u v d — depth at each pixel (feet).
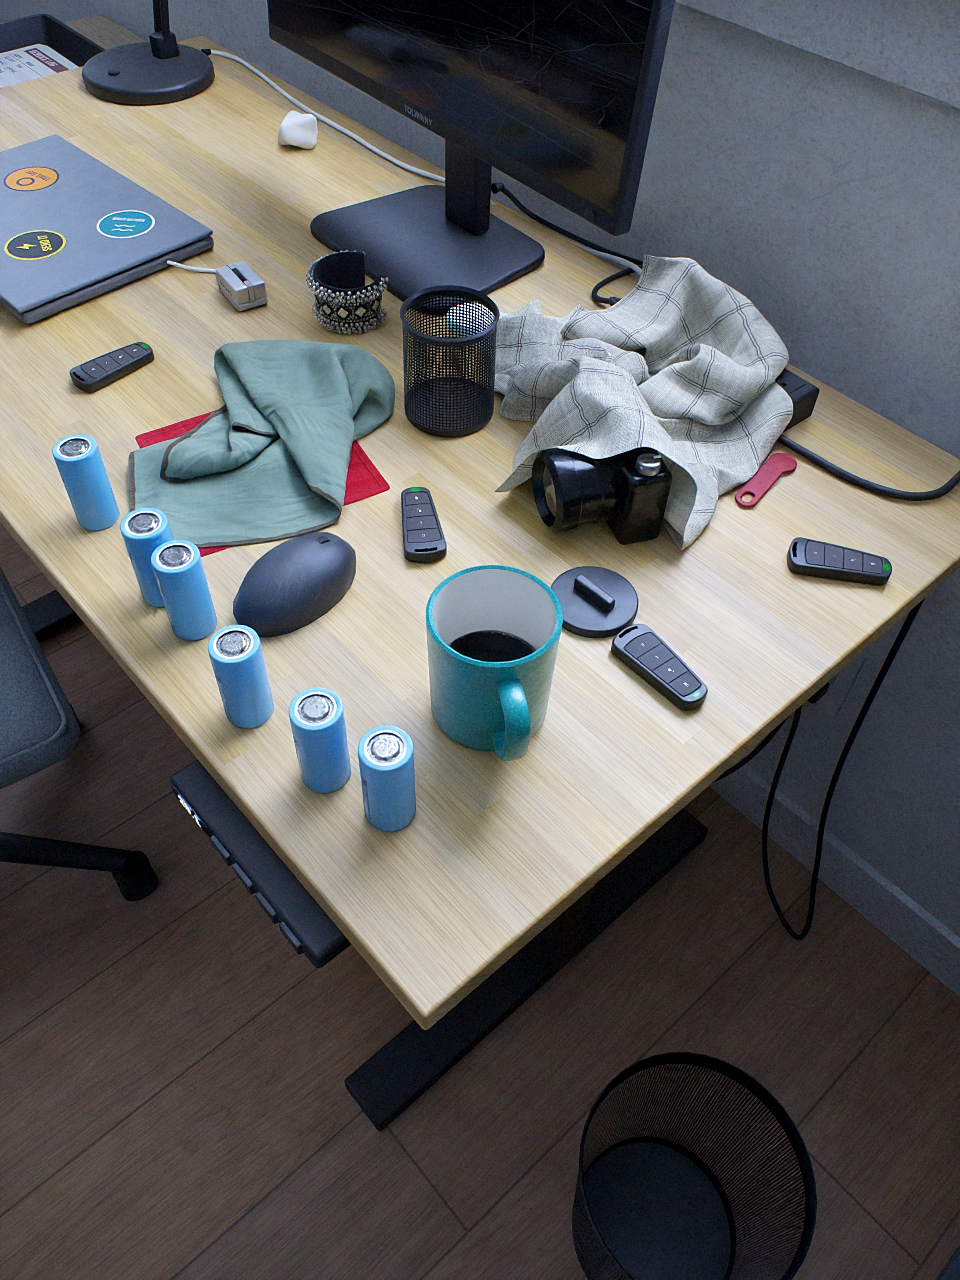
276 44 4.663
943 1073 4.100
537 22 2.626
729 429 2.879
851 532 2.633
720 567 2.536
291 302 3.268
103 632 2.342
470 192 3.408
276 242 3.513
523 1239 3.676
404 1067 3.949
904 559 2.573
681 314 2.939
